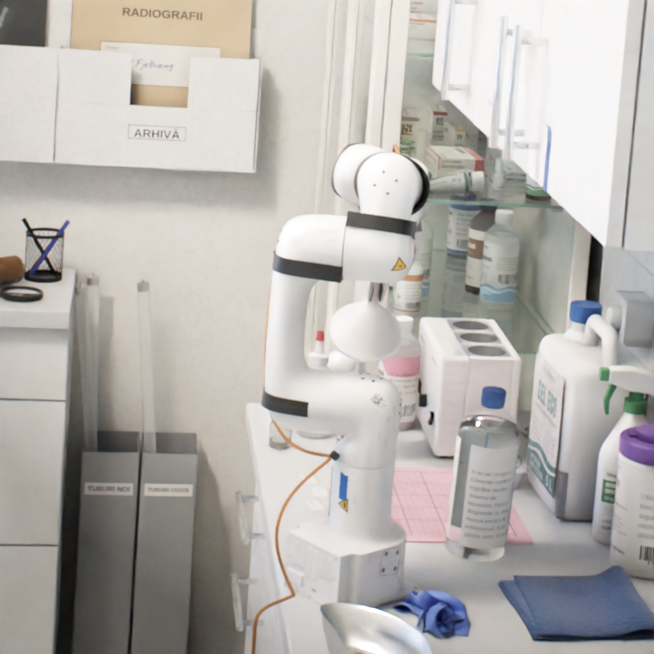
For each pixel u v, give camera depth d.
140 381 4.037
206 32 3.914
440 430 2.930
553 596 2.414
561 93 2.179
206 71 3.877
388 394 2.365
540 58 2.300
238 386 4.074
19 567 3.721
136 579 3.939
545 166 2.239
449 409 2.927
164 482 3.914
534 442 2.832
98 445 4.018
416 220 2.630
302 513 2.667
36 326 3.628
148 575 3.941
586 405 2.689
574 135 2.105
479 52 2.704
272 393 2.361
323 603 2.352
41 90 3.829
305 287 2.362
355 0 3.438
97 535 3.910
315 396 2.355
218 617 4.151
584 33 2.084
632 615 2.357
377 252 2.339
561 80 2.182
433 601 2.365
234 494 4.112
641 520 2.511
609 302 3.156
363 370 2.909
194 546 4.116
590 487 2.711
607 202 1.946
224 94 3.891
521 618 2.362
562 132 2.163
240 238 4.022
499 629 2.328
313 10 3.968
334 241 2.343
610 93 1.958
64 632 4.100
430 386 3.000
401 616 2.343
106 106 3.856
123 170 3.958
